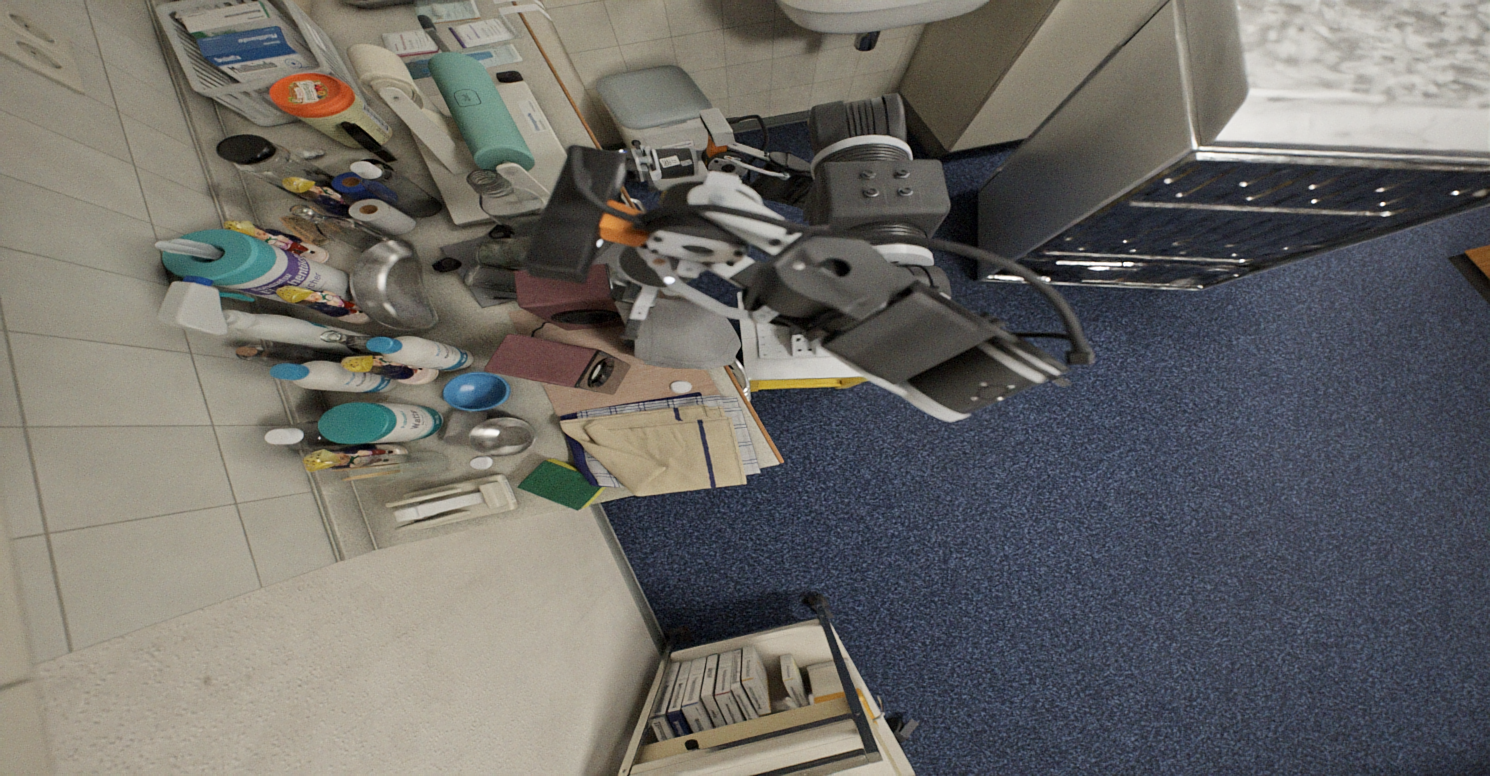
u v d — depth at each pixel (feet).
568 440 2.323
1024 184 4.778
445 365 2.278
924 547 4.979
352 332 2.320
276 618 1.749
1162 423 5.311
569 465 2.286
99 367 1.637
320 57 2.524
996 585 4.891
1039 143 4.593
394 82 2.018
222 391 1.987
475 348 2.466
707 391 2.404
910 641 4.760
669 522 5.029
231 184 2.610
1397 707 4.637
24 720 0.521
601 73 4.801
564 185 0.891
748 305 0.996
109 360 1.675
